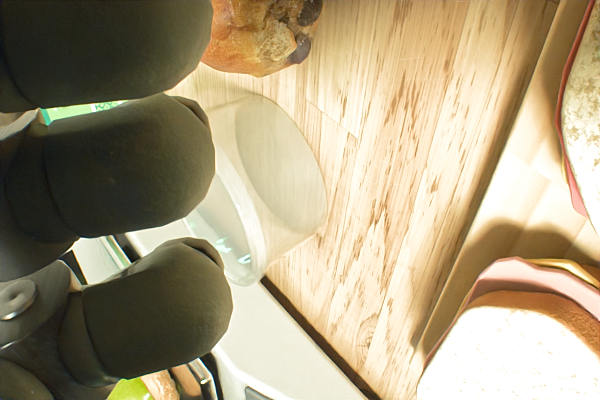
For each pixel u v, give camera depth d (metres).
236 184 0.419
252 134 0.358
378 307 0.325
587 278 0.150
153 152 0.057
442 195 0.234
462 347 0.189
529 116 0.161
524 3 0.161
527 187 0.174
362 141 0.264
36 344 0.060
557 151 0.158
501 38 0.174
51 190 0.056
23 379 0.059
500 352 0.172
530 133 0.163
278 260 0.420
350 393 0.374
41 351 0.061
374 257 0.303
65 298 0.063
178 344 0.064
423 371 0.224
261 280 0.472
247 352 0.393
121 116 0.058
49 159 0.056
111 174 0.056
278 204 0.374
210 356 0.420
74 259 0.517
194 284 0.065
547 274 0.157
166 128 0.058
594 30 0.101
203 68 0.374
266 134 0.342
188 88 0.412
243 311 0.419
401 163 0.247
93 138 0.057
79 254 0.519
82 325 0.062
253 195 0.402
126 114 0.058
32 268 0.061
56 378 0.063
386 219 0.277
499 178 0.182
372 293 0.323
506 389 0.178
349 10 0.228
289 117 0.310
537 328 0.153
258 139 0.354
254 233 0.435
